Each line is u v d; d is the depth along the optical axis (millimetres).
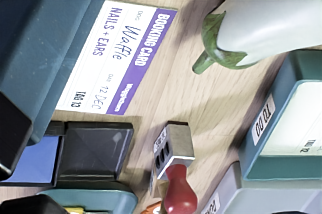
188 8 558
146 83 630
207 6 559
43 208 106
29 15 122
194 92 649
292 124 692
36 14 123
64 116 656
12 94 114
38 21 123
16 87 115
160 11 554
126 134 685
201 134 707
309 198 836
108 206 797
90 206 792
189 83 637
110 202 790
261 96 666
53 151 675
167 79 629
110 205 796
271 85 654
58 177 726
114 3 541
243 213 847
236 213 844
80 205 788
